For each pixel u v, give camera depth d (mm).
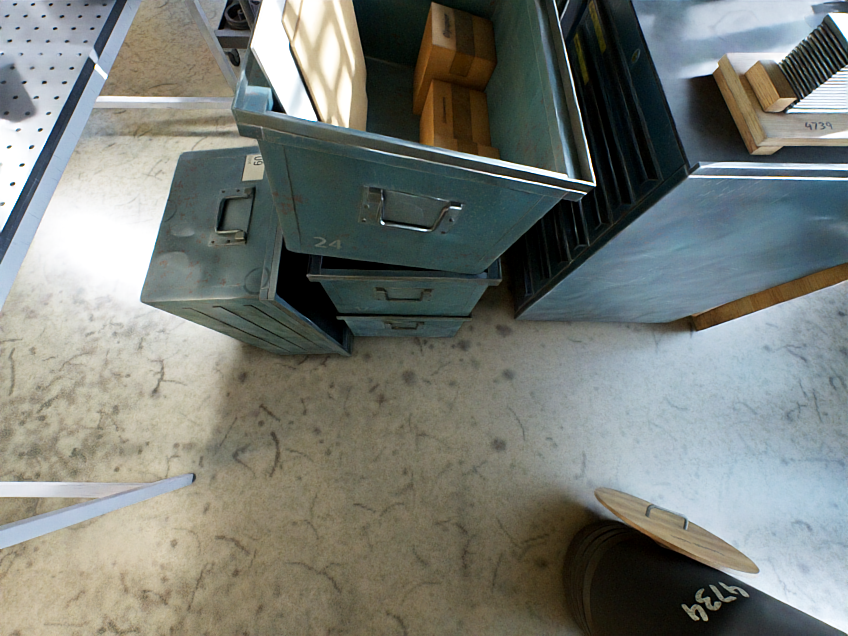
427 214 518
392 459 1212
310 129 351
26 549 1113
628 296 1094
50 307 1413
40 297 1429
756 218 655
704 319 1334
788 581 1088
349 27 667
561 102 497
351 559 1106
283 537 1127
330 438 1236
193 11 1187
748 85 558
